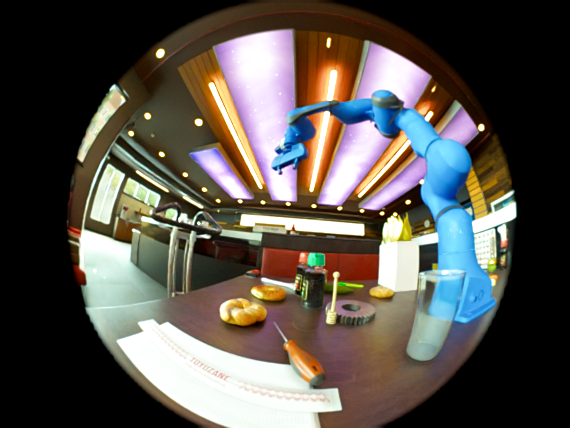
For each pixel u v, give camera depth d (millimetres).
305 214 6118
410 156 1722
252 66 721
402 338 103
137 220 3147
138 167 2465
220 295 281
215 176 3185
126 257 1319
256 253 1339
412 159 1681
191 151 2151
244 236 1370
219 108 1451
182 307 158
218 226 602
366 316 196
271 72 826
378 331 147
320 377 60
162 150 2120
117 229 1849
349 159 2205
